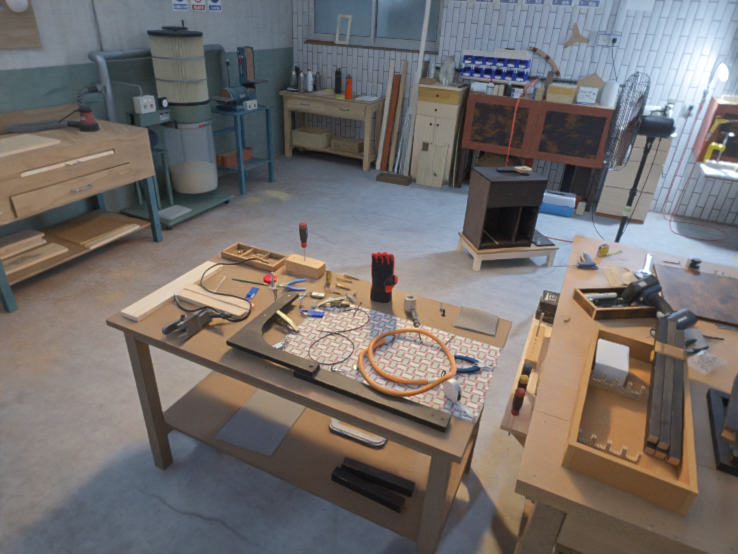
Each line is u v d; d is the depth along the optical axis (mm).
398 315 1689
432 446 1190
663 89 4383
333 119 5916
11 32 3049
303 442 1814
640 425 1270
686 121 4362
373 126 5731
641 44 4313
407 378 1402
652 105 4468
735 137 3988
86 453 1990
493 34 4783
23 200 2704
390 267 1693
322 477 1683
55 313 2844
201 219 4151
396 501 1574
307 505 1830
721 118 3970
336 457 1760
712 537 1011
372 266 1708
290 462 1732
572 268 2067
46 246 3201
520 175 3373
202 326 1579
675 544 1006
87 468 1928
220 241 3791
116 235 3400
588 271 2049
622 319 1733
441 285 3344
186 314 1635
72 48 3432
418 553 1444
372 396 1303
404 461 1759
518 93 4603
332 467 1722
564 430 1254
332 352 1491
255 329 1514
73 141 2980
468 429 1242
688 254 3978
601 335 1542
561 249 3953
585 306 1763
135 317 1580
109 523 1732
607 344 1460
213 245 3724
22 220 3410
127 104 3939
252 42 5101
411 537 1509
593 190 4646
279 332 1570
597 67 4527
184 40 3665
